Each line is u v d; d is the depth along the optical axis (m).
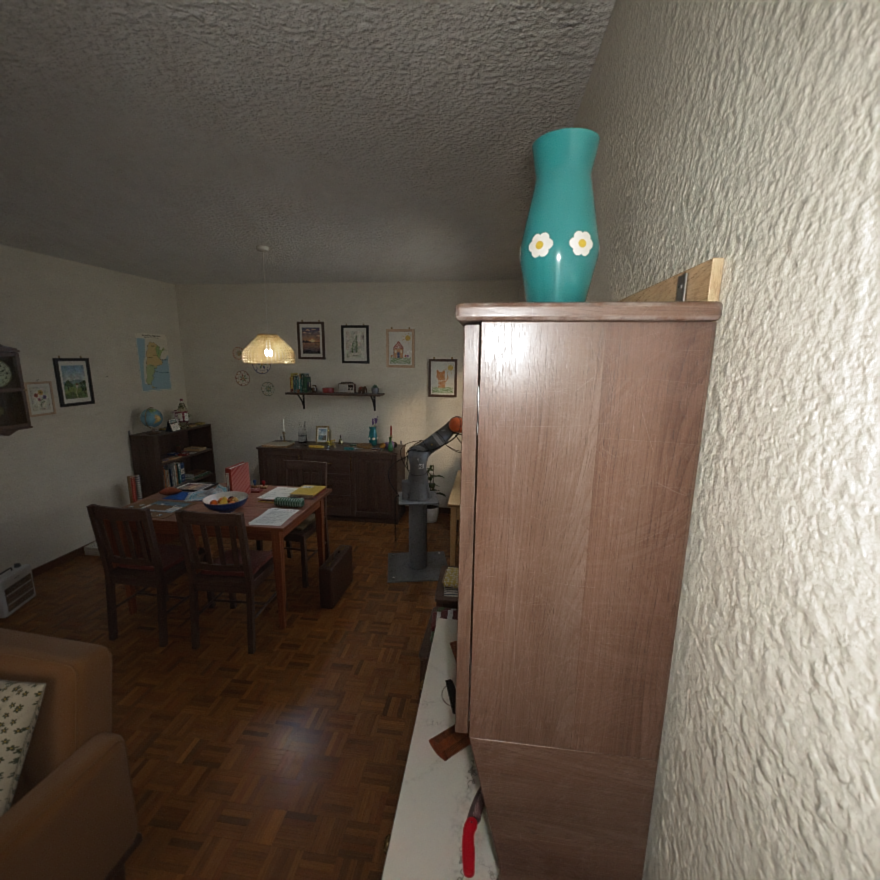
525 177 1.952
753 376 0.415
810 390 0.340
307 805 1.782
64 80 1.291
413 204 2.312
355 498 4.759
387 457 4.617
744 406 0.428
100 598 3.274
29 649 1.445
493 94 1.339
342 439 5.131
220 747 2.041
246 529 2.749
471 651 0.587
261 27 1.075
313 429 5.155
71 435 3.859
